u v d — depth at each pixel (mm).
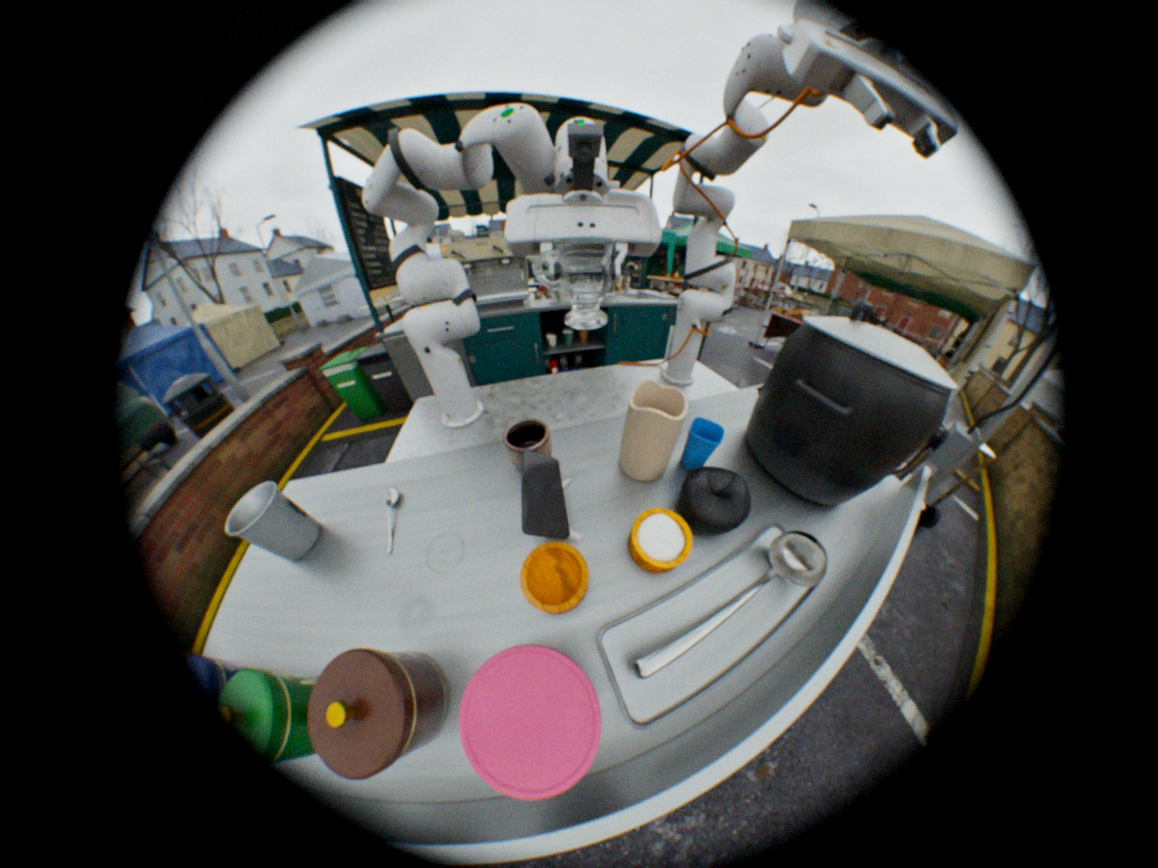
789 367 320
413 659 146
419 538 292
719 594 236
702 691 146
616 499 370
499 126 165
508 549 295
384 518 309
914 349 168
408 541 285
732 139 237
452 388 492
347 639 157
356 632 167
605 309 1637
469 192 1638
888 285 3488
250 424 905
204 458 525
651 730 126
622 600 243
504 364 1604
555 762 78
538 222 216
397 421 1746
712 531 286
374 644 163
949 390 135
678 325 645
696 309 575
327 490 332
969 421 1750
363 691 87
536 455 361
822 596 205
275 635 118
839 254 2932
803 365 286
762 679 145
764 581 236
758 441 404
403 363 1312
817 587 209
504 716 103
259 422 987
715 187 384
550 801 65
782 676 130
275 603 149
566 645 200
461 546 291
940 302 2385
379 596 212
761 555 270
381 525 298
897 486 324
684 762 81
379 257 1114
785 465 339
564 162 198
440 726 112
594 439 489
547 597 226
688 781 62
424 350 400
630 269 11344
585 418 581
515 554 290
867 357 197
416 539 290
